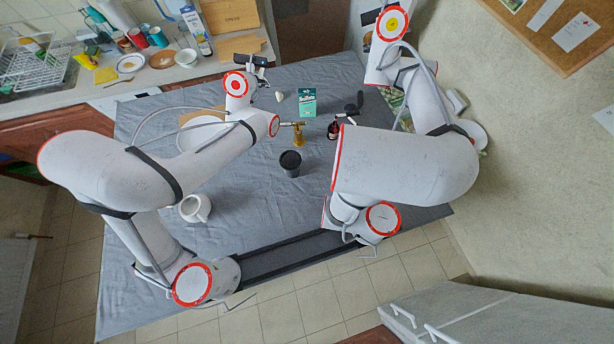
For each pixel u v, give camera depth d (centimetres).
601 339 57.2
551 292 107.1
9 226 152.6
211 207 91.4
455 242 166.8
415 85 48.2
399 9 49.3
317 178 97.1
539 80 88.6
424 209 90.8
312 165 100.0
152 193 34.2
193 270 59.6
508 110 103.7
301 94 96.4
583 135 80.2
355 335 135.5
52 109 123.7
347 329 146.1
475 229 144.7
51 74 116.6
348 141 28.5
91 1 126.8
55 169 33.6
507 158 110.6
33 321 147.9
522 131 100.3
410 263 163.9
